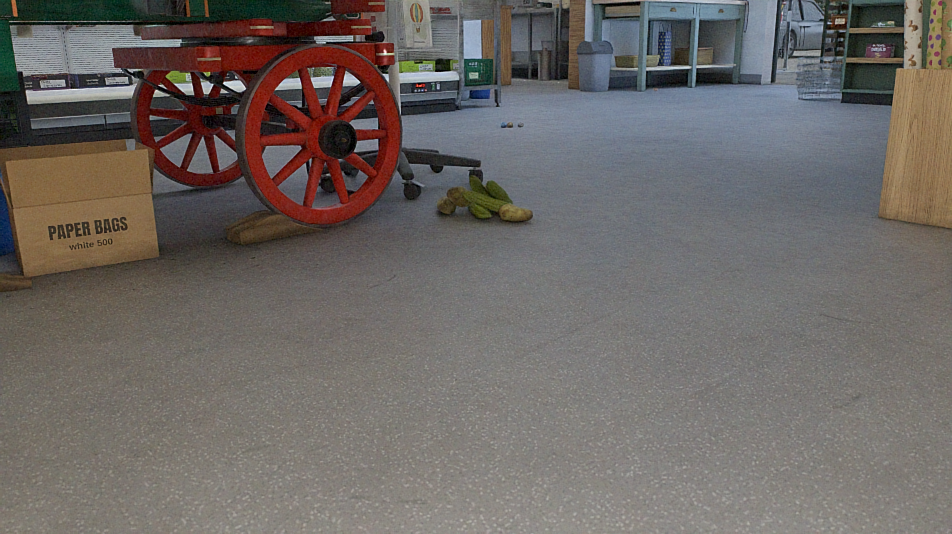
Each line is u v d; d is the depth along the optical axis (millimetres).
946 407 1107
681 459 982
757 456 986
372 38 2386
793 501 889
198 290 1688
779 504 884
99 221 1864
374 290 1671
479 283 1709
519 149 3798
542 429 1064
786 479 934
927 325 1422
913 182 2189
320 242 2080
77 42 4745
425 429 1069
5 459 1002
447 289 1671
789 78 10076
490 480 942
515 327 1444
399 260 1898
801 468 957
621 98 6981
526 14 11078
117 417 1114
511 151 3734
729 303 1557
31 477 960
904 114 2173
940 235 2063
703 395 1158
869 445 1008
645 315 1497
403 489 926
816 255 1890
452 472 961
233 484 940
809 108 5791
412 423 1086
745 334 1393
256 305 1585
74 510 890
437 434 1055
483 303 1578
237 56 2085
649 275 1749
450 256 1926
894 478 931
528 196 2652
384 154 2329
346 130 2157
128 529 854
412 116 5561
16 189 1743
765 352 1312
